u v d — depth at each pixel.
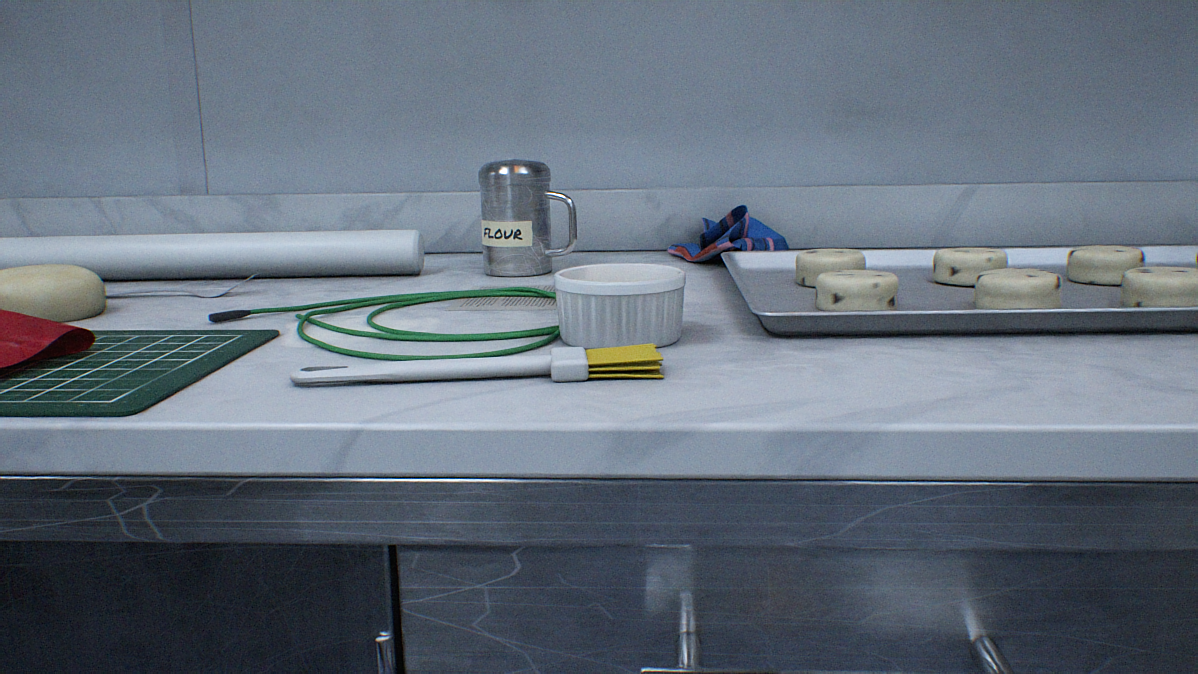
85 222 1.239
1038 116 1.163
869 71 1.167
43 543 0.606
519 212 1.013
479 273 1.056
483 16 1.185
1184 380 0.596
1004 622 0.573
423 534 0.561
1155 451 0.517
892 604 0.576
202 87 1.225
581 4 1.175
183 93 1.226
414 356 0.678
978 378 0.610
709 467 0.535
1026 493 0.532
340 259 1.033
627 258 1.143
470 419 0.548
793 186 1.177
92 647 0.618
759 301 0.861
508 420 0.545
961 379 0.608
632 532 0.552
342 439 0.547
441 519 0.558
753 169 1.197
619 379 0.624
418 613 0.598
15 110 1.247
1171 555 0.558
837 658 0.584
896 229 1.171
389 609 0.599
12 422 0.561
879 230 1.173
